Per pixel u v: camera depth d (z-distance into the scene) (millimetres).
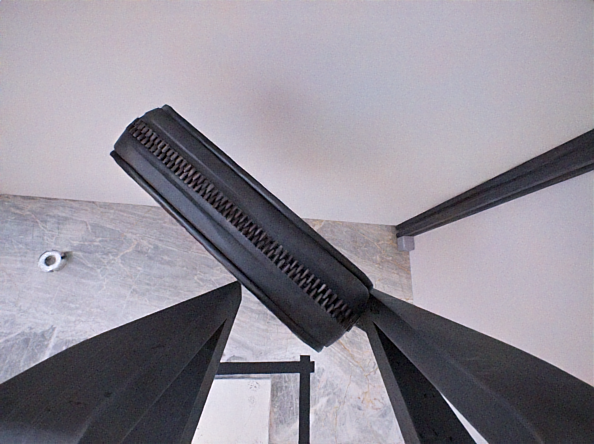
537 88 143
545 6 104
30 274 310
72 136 201
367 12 108
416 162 222
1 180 287
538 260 218
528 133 180
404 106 159
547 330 208
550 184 210
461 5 104
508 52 123
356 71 136
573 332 191
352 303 84
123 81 147
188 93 154
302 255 86
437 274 335
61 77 146
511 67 131
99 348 54
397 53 125
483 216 274
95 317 309
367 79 141
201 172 92
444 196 291
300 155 217
